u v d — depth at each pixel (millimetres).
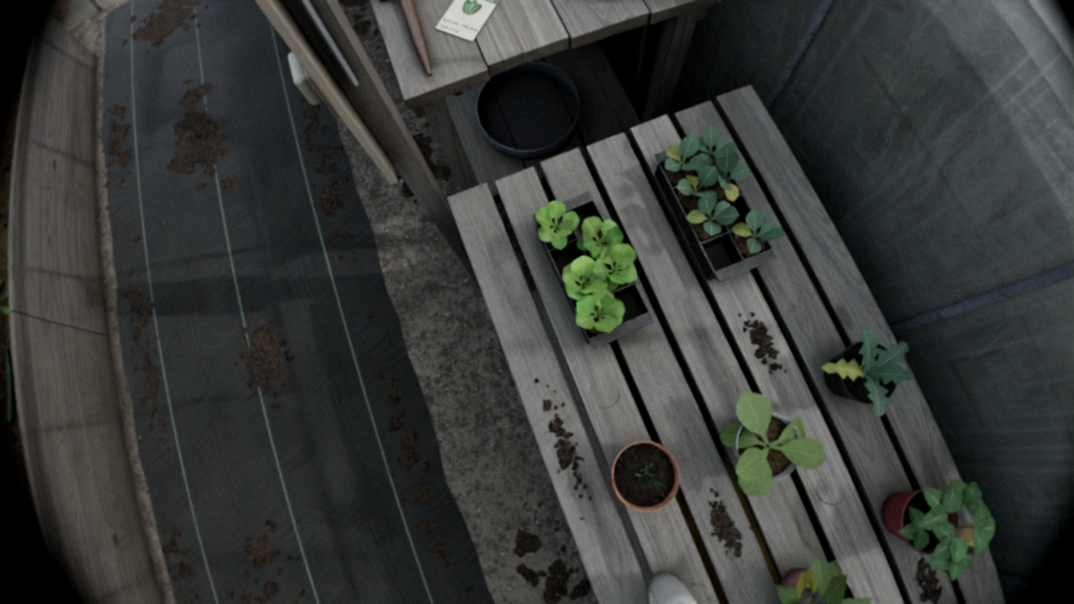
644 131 871
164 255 1618
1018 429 743
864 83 832
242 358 1515
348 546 1362
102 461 1330
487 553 1351
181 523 1384
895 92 773
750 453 636
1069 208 548
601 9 848
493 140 1401
